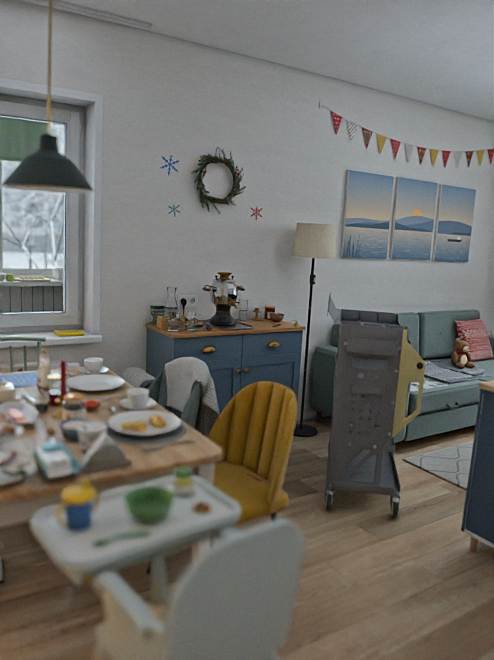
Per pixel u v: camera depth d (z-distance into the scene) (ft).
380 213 14.975
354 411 9.731
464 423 13.826
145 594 7.405
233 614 3.608
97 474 5.397
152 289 11.886
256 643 3.897
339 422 9.889
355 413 9.827
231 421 8.217
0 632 6.509
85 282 11.583
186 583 3.219
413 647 6.653
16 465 5.262
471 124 16.538
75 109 11.017
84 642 6.451
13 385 8.098
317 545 8.837
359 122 14.175
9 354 10.519
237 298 13.088
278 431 7.675
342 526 9.467
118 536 4.260
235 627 3.671
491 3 8.625
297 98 13.035
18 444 6.000
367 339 9.558
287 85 12.826
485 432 8.424
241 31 10.629
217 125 12.044
